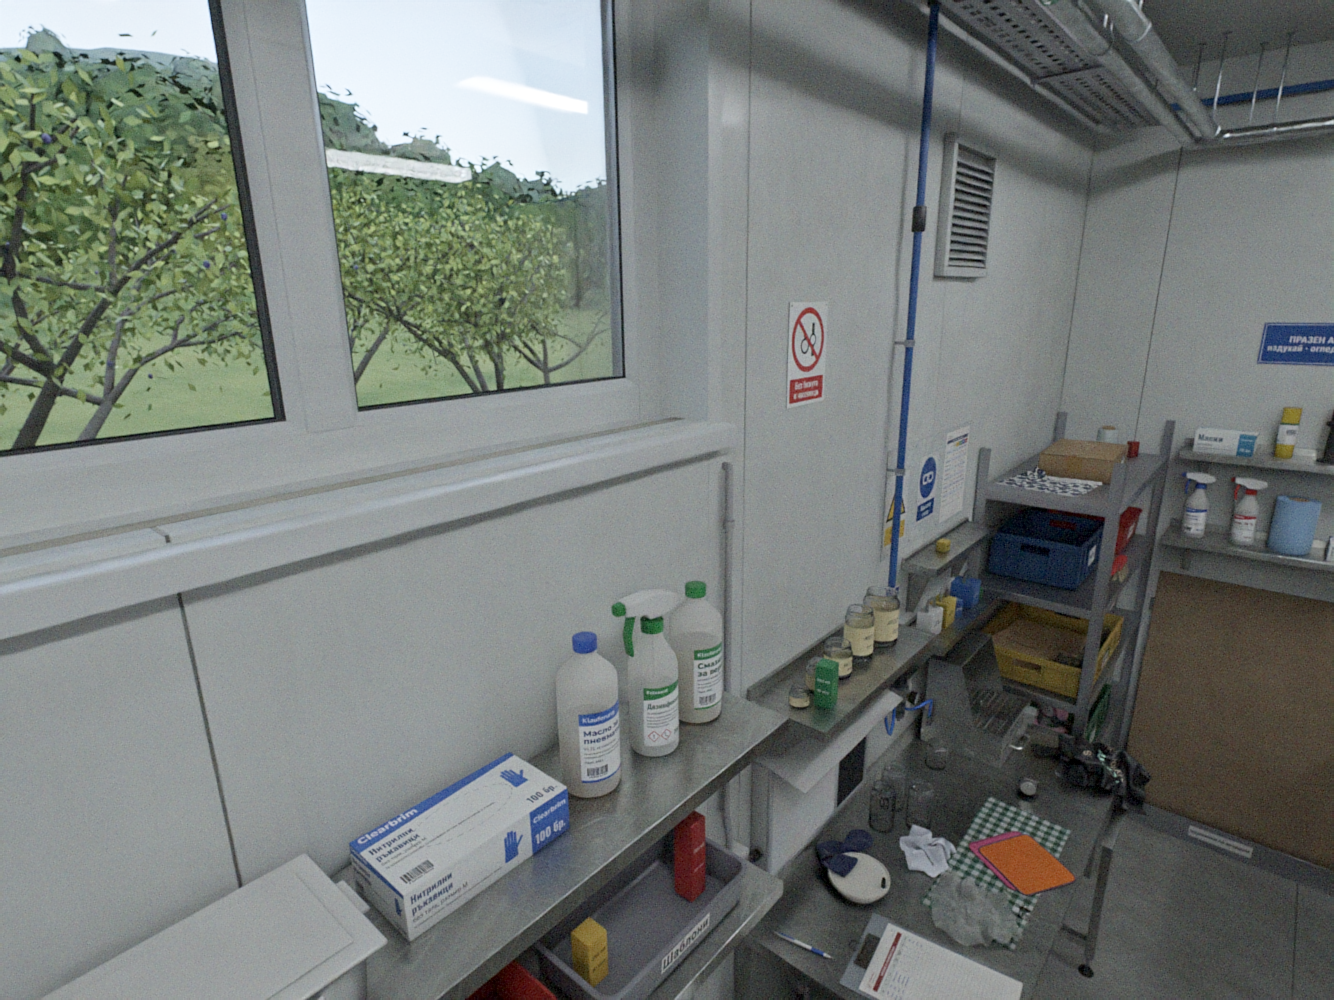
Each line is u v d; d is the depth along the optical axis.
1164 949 2.728
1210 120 2.347
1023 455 3.017
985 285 2.347
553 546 1.119
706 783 1.078
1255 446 2.814
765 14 1.289
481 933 0.827
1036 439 3.128
